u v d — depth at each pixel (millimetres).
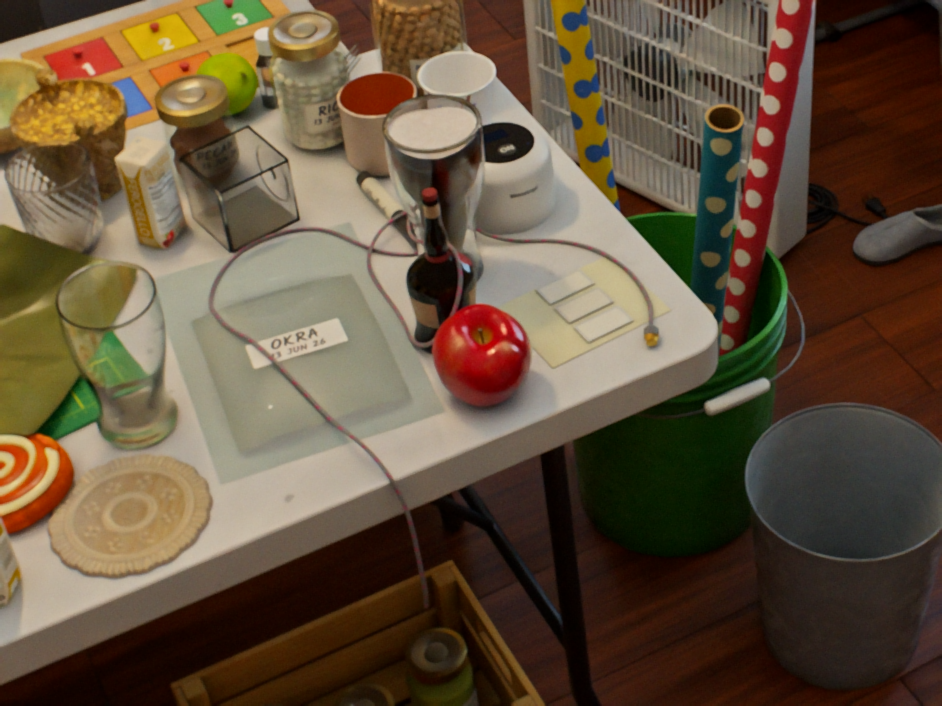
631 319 1645
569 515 1807
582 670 1944
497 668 2154
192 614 2320
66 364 1599
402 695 2202
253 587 2353
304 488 1495
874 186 2981
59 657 1415
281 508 1478
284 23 1804
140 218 1715
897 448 2210
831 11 3396
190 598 1454
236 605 2330
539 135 1756
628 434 2227
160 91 1767
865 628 2111
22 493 1463
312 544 1493
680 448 2230
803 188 2782
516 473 2501
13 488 1469
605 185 2247
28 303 1669
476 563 2377
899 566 2038
